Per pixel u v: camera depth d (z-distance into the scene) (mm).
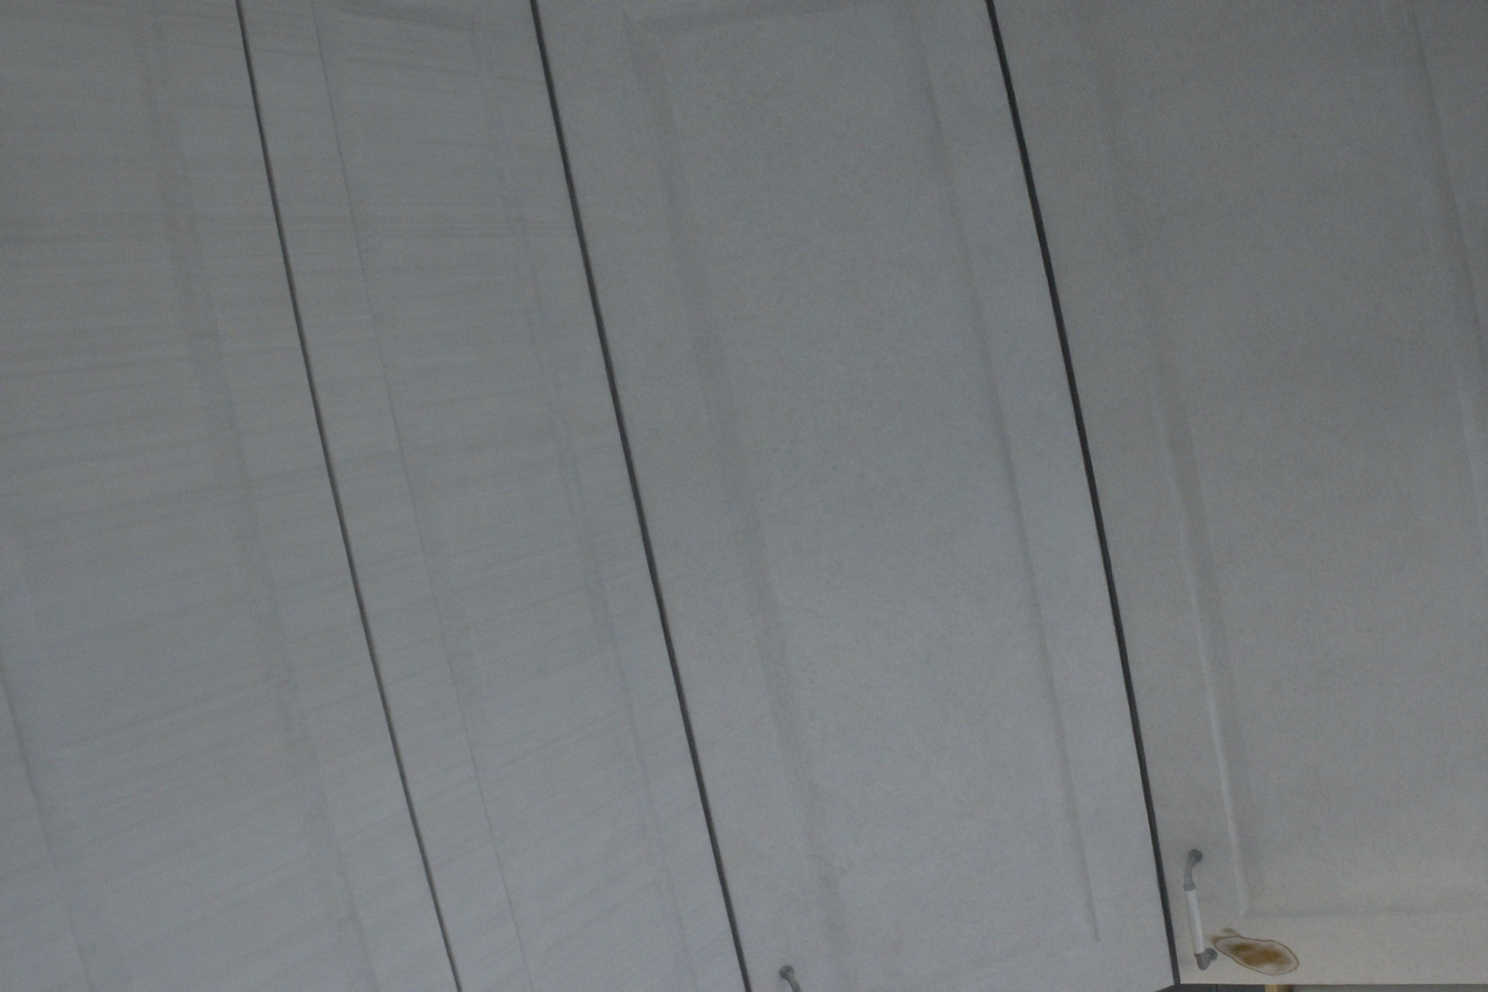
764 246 1075
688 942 1032
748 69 1069
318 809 770
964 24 1107
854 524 1097
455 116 941
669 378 1061
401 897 806
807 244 1083
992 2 1131
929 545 1111
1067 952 1149
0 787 606
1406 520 1008
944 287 1109
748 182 1071
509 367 956
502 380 948
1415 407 990
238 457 757
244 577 748
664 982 1001
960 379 1113
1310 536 1050
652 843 1020
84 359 677
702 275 1066
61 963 617
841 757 1099
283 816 744
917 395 1106
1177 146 1052
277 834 738
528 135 1006
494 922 867
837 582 1095
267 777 739
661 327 1059
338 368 825
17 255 650
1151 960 1167
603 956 950
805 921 1096
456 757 862
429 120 919
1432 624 1010
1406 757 1036
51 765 633
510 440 947
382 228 870
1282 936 1115
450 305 915
